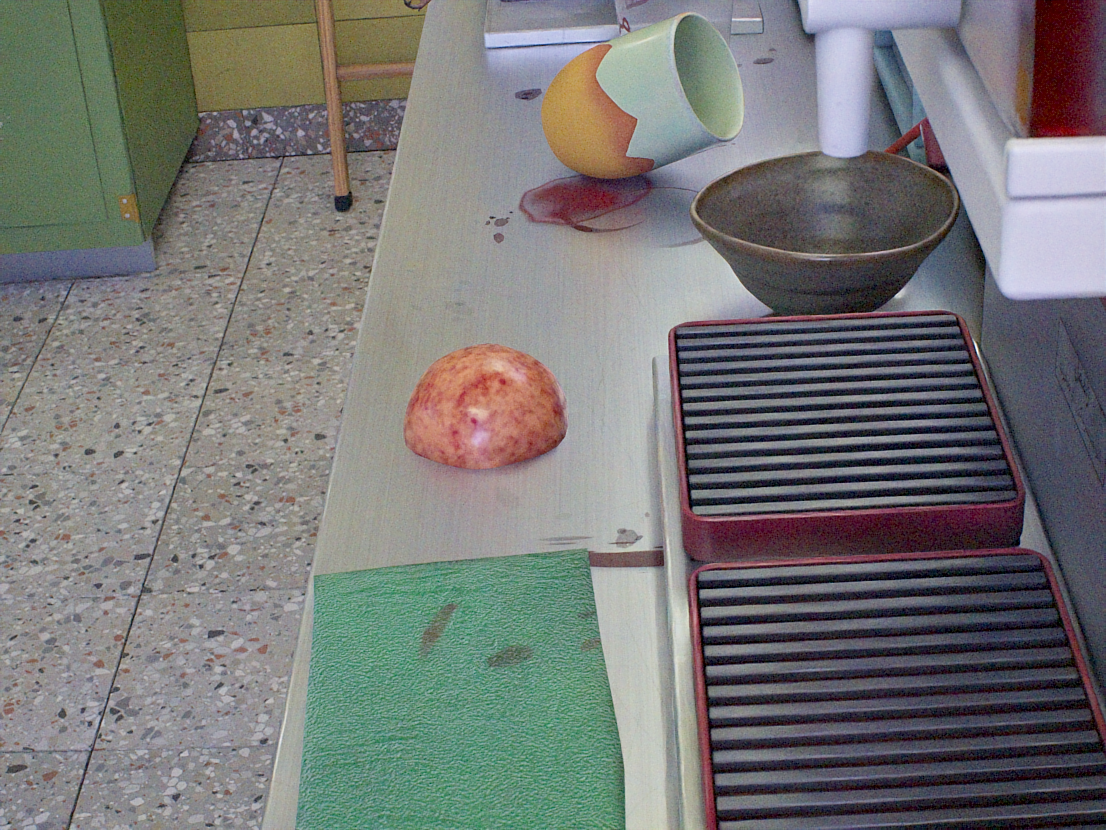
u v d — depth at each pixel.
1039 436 0.803
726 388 0.859
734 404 0.847
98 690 2.225
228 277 3.137
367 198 3.367
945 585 0.724
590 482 0.895
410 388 0.981
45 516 2.555
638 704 0.756
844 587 0.727
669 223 1.127
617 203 1.154
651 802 0.707
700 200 1.011
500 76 1.352
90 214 3.039
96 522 2.534
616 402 0.956
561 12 1.423
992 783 0.627
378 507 0.889
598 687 0.764
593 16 1.411
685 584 0.778
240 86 3.483
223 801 2.046
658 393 0.910
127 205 3.031
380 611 0.817
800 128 1.237
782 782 0.637
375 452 0.930
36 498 2.595
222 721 2.163
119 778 2.088
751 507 0.777
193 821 2.021
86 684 2.236
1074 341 0.729
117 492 2.595
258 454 2.655
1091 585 0.718
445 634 0.801
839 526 0.772
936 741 0.648
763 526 0.772
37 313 3.076
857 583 0.728
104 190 3.019
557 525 0.867
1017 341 0.841
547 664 0.779
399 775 0.727
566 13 1.421
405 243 1.128
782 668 0.688
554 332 1.022
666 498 0.833
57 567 2.449
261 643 2.285
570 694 0.762
